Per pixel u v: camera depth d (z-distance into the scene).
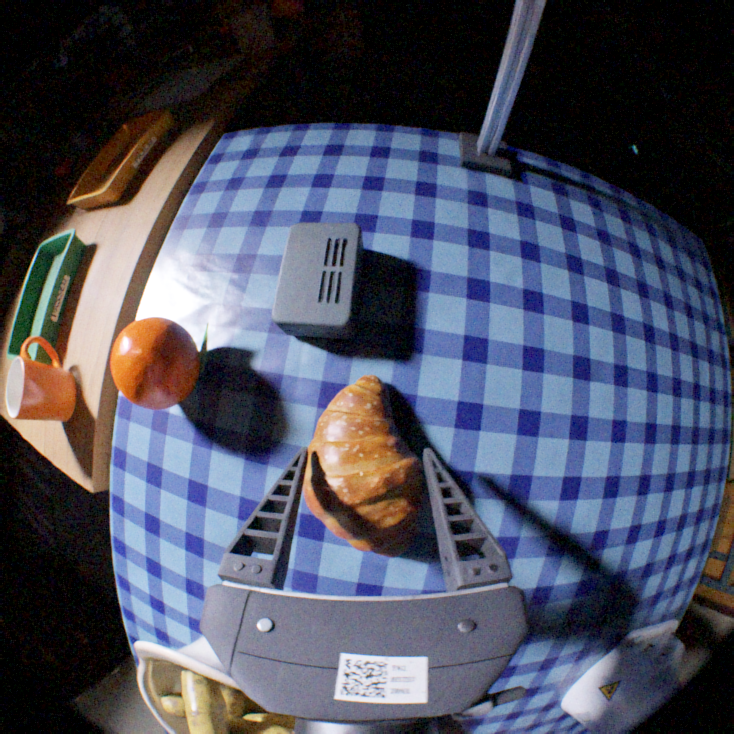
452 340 0.239
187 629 0.193
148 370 0.171
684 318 0.229
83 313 0.299
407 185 0.273
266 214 0.274
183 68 0.464
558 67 1.286
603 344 0.230
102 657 0.418
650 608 0.158
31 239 0.369
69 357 0.288
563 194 0.266
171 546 0.214
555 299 0.241
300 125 0.304
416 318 0.244
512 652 0.062
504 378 0.231
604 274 0.244
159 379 0.177
